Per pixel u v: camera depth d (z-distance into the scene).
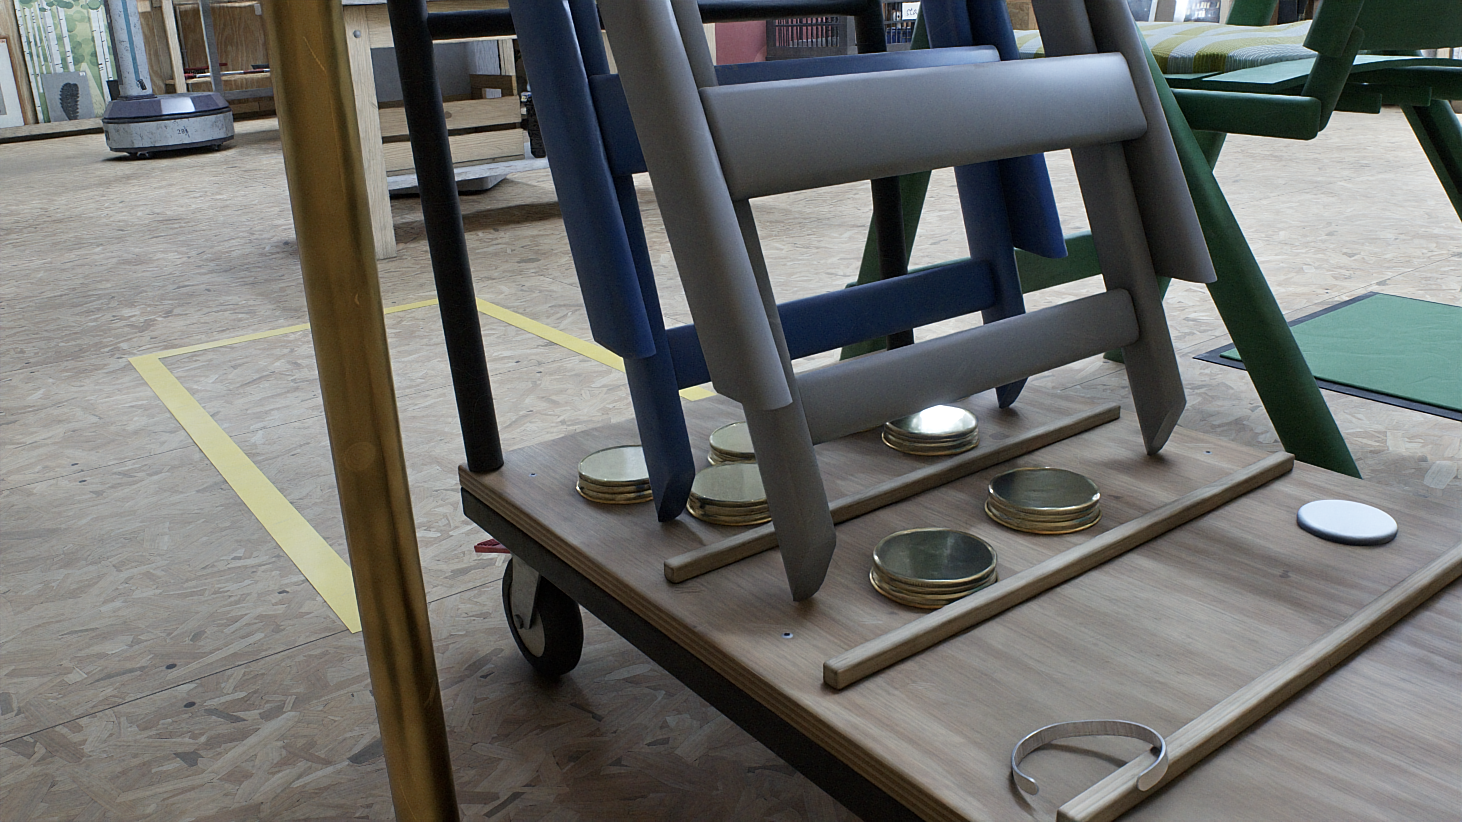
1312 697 0.530
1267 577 0.641
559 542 0.739
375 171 2.453
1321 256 2.143
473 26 0.805
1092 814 0.446
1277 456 0.775
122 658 0.945
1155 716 0.524
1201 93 0.911
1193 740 0.486
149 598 1.046
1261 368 0.881
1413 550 0.661
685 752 0.795
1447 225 2.375
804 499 0.612
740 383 0.578
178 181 4.101
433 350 1.797
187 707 0.872
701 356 0.741
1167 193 0.779
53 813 0.754
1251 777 0.478
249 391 1.639
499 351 1.774
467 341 0.826
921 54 0.822
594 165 0.669
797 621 0.622
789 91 0.616
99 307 2.209
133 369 1.778
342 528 1.176
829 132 0.626
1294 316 1.761
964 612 0.600
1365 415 1.345
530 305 2.046
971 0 0.877
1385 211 2.545
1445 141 1.146
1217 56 0.951
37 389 1.701
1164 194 0.780
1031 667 0.568
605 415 1.470
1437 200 2.653
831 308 0.800
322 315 0.331
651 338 0.680
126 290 2.347
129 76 4.891
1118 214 0.785
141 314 2.133
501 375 1.655
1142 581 0.645
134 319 2.098
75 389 1.691
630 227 0.704
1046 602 0.628
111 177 4.359
